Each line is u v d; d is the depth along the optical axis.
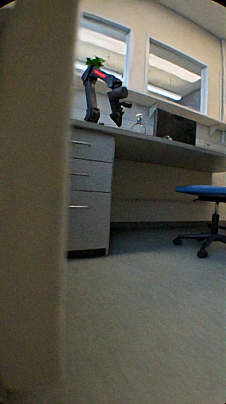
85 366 0.395
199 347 0.462
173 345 0.472
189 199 2.300
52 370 0.140
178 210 2.298
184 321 0.575
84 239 1.077
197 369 0.391
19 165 0.119
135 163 1.944
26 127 0.119
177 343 0.479
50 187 0.128
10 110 0.113
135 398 0.321
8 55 0.110
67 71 0.126
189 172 2.261
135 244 1.452
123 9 1.769
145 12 1.878
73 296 0.691
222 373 0.372
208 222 2.535
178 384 0.353
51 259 0.133
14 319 0.125
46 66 0.119
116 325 0.547
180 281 0.865
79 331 0.510
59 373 0.144
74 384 0.346
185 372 0.384
